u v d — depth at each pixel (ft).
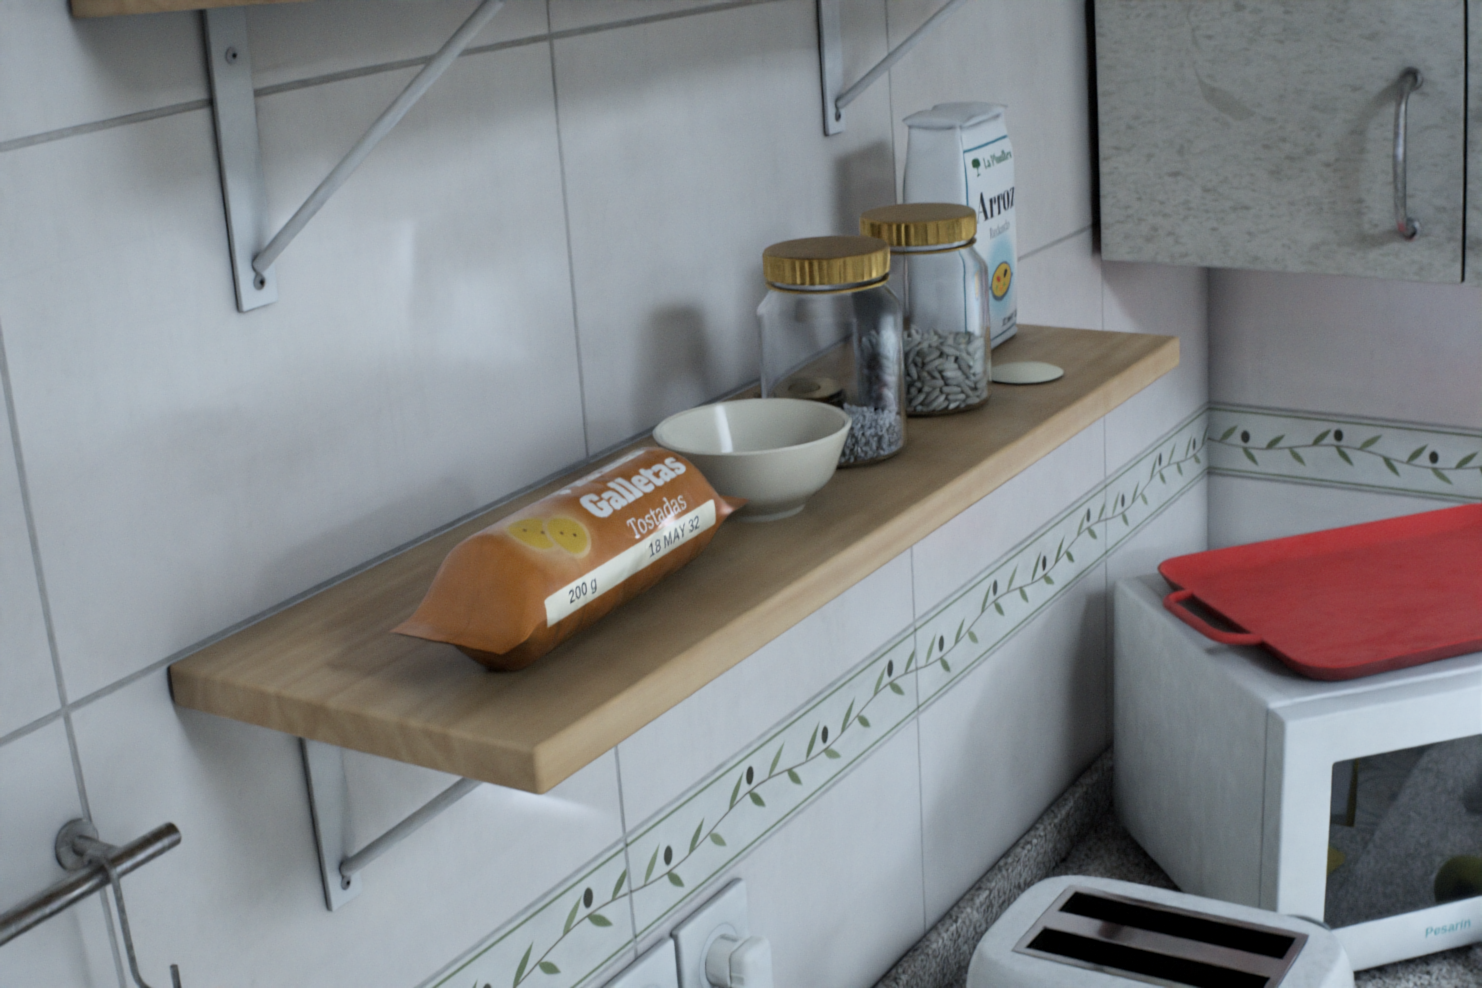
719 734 4.408
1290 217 5.499
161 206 2.877
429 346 3.432
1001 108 4.398
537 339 3.687
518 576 2.775
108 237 2.800
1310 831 5.096
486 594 2.785
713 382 4.215
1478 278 5.255
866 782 5.046
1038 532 5.792
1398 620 5.502
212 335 2.999
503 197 3.551
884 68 4.375
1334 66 5.289
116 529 2.884
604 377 3.881
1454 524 6.185
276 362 3.124
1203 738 5.495
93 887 2.747
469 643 2.739
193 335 2.966
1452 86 5.127
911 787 5.273
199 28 2.889
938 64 4.918
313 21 3.089
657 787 4.220
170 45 2.846
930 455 3.745
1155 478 6.587
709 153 4.096
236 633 3.097
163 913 3.049
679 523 3.086
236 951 3.197
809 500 3.535
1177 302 6.583
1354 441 6.711
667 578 3.201
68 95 2.700
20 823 2.787
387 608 3.158
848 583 3.286
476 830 3.707
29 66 2.634
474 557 2.804
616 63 3.786
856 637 4.903
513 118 3.545
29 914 2.654
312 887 3.339
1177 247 5.716
